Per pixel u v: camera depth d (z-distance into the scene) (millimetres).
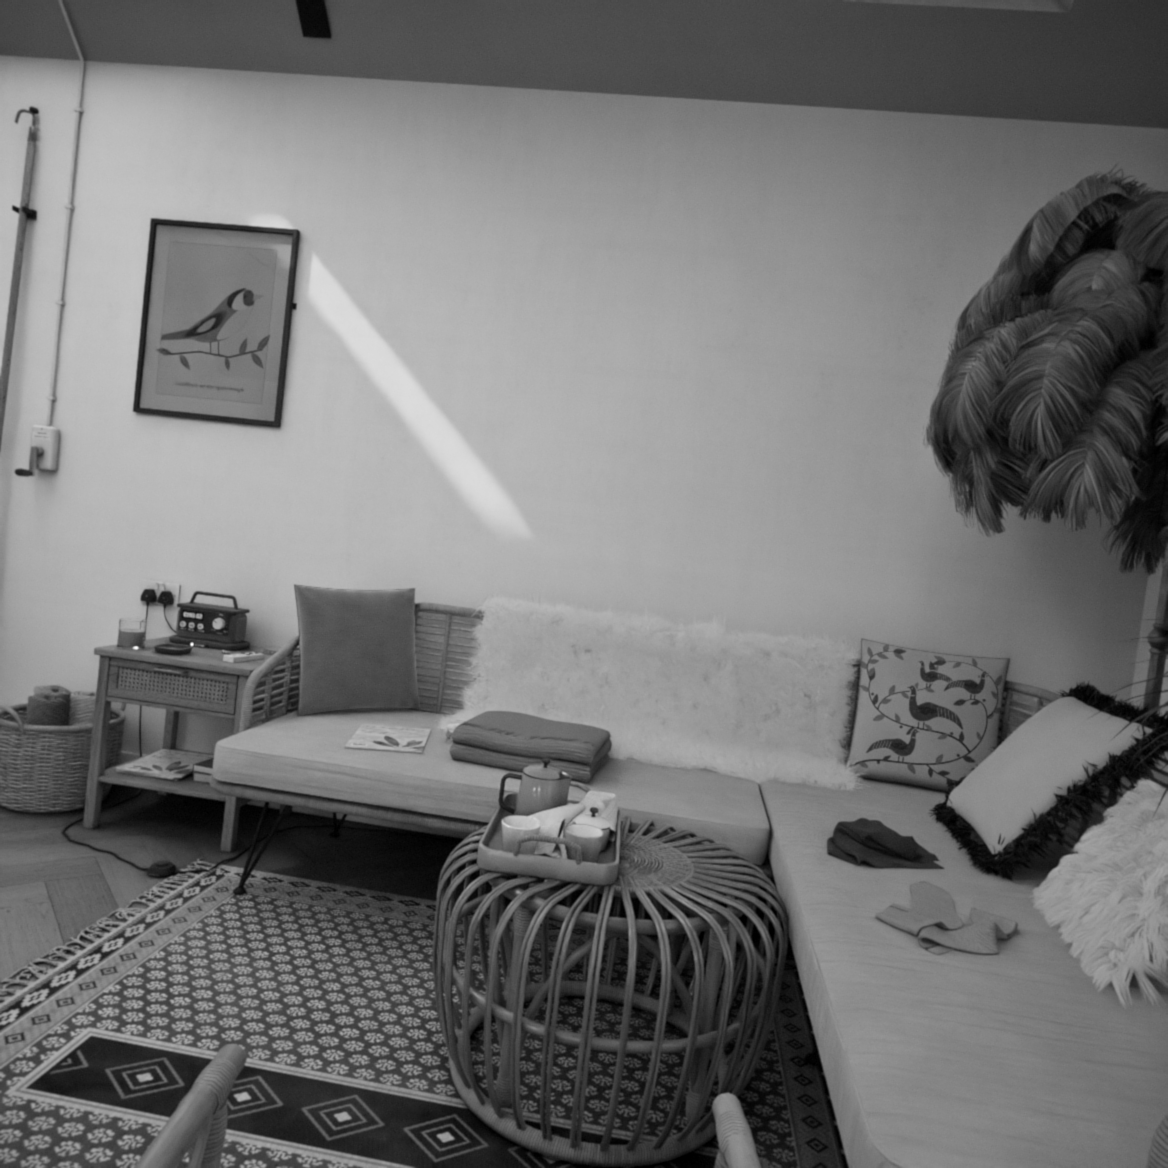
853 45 2716
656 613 2928
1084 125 2767
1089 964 1481
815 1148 1622
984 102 2770
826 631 2897
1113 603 2794
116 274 3148
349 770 2222
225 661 2731
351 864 2702
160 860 2489
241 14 2942
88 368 3169
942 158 2818
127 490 3164
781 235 2881
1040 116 2773
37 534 3209
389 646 2827
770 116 2876
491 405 3005
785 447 2897
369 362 3050
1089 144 2767
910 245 2836
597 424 2966
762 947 1859
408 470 3044
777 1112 1715
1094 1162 988
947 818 2232
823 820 2200
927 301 2835
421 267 3021
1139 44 2594
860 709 2739
